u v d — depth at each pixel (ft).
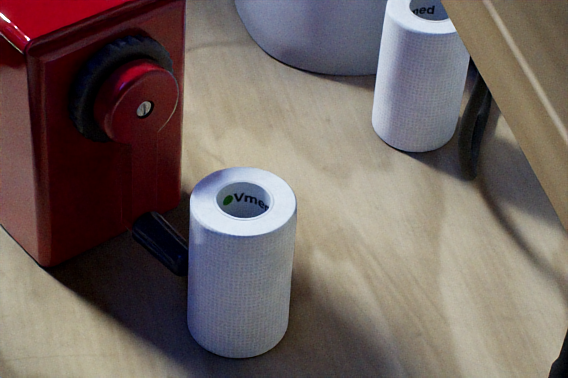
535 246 2.373
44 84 2.037
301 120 2.572
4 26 2.035
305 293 2.266
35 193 2.173
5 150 2.196
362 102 2.620
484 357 2.189
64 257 2.273
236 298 2.070
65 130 2.116
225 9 2.804
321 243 2.349
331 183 2.456
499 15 1.121
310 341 2.194
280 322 2.149
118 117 2.064
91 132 2.113
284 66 2.683
